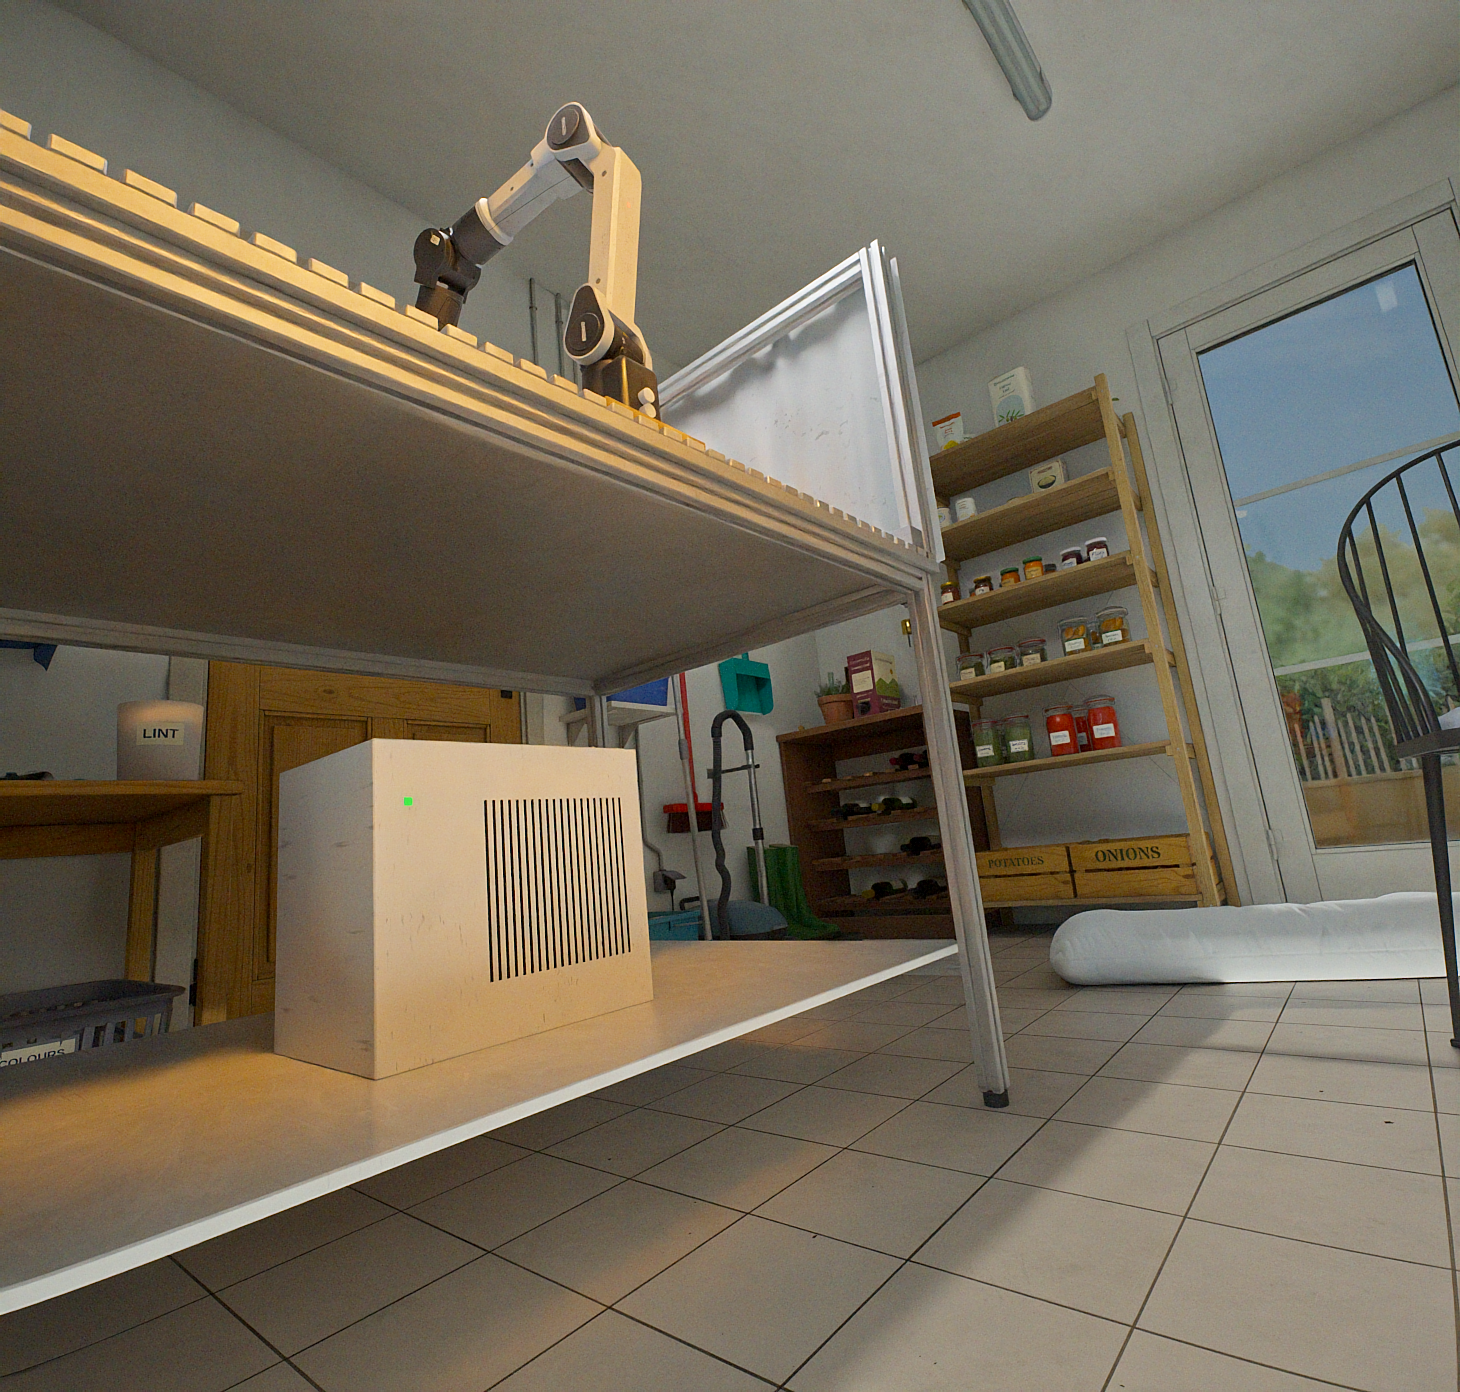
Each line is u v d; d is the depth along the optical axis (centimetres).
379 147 223.5
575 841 91.8
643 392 84.3
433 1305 74.3
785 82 216.6
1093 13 207.0
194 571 98.7
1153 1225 75.6
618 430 76.4
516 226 102.8
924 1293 68.3
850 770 358.9
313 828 83.9
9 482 74.6
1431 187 239.5
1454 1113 94.0
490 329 260.8
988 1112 109.3
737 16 198.3
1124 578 275.9
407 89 208.1
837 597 136.5
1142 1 205.3
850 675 314.8
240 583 103.9
